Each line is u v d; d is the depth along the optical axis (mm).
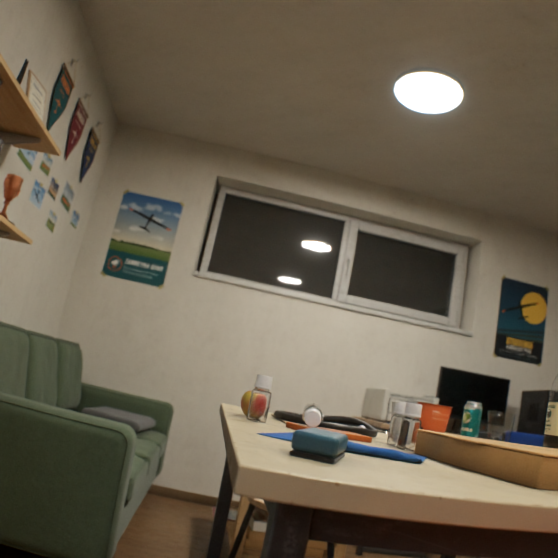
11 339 1865
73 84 2515
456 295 3847
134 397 3087
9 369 1851
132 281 3397
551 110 2428
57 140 2552
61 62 2322
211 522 2804
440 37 2128
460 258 3908
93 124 3053
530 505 434
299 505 409
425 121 2829
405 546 461
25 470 1454
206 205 3562
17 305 2510
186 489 3198
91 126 3027
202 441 3270
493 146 2913
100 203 3462
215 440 3282
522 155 2927
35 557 1692
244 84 2831
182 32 2445
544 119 2519
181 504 3062
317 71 2583
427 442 848
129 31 2493
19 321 2577
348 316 3555
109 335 3311
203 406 3313
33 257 2601
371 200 3737
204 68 2737
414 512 419
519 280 3790
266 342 3446
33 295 2712
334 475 448
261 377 982
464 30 2046
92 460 1489
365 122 2983
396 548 459
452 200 3781
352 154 3414
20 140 1901
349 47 2340
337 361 3487
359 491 417
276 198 3815
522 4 1808
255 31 2351
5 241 2217
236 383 3369
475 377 3397
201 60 2666
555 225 3776
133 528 2364
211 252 3677
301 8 2136
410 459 691
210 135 3538
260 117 3168
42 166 2442
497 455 662
